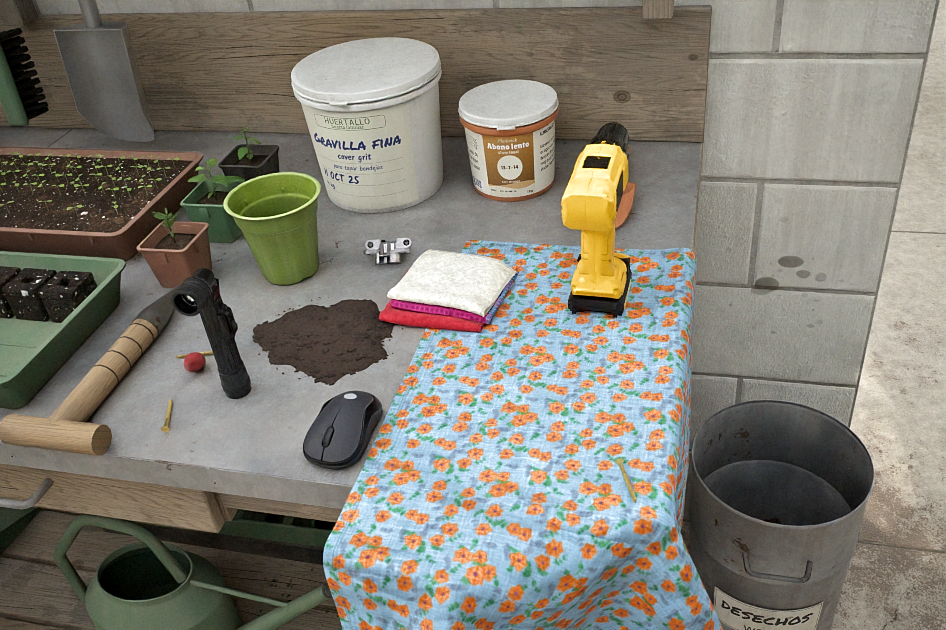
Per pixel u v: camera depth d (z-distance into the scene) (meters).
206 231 1.143
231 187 1.239
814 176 1.360
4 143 1.581
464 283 1.048
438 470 0.846
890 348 2.246
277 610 1.321
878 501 1.866
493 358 0.973
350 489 0.846
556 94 1.215
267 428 0.918
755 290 1.506
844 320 1.497
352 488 0.836
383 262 1.144
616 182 0.913
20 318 1.112
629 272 1.046
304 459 0.877
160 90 1.513
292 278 1.121
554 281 1.080
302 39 1.393
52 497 1.041
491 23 1.305
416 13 1.324
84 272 1.100
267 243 1.080
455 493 0.819
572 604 0.795
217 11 1.436
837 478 1.448
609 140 0.973
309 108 1.188
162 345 1.051
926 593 1.682
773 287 1.498
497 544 0.770
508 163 1.208
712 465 1.505
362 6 1.372
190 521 1.002
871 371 2.185
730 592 1.393
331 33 1.375
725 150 1.369
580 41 1.289
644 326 0.992
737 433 1.489
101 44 1.398
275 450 0.891
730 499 1.577
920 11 1.188
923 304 2.375
